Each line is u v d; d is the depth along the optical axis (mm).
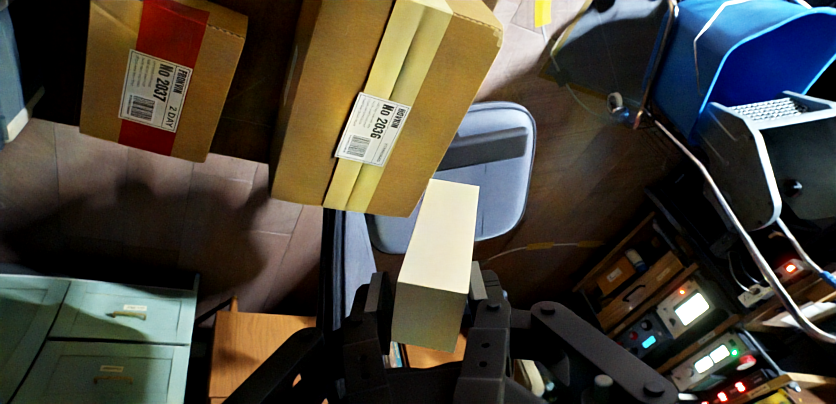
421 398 135
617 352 141
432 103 448
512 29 1433
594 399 134
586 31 1486
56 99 477
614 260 2297
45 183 1491
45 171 1461
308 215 1816
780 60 1343
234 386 1730
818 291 1452
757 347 1646
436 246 212
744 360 1702
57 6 422
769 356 1767
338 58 399
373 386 134
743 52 1445
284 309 2220
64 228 1632
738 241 1728
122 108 438
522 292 2532
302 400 168
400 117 452
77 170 1480
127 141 464
